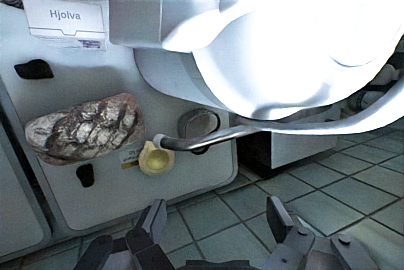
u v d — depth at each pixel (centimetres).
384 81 85.9
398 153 60.4
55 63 34.3
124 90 39.3
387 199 43.8
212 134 29.7
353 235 36.7
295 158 55.0
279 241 13.1
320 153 65.1
